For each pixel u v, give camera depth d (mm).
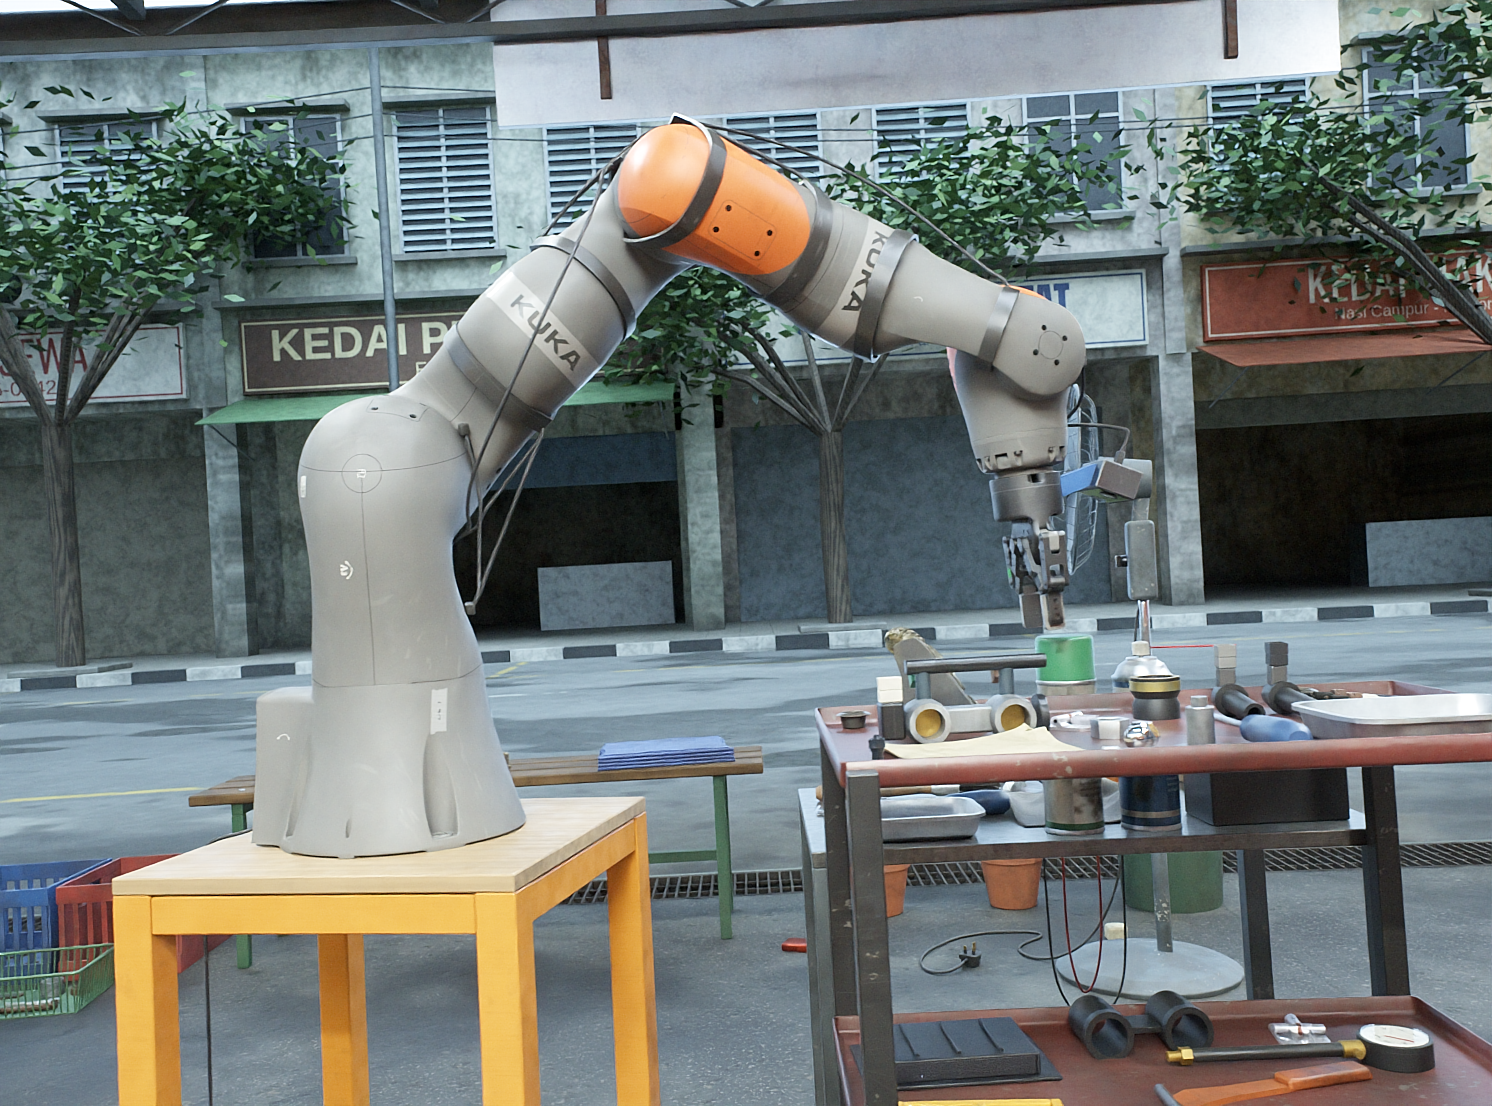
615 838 1477
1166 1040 1369
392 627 1352
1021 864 3775
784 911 3912
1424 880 3940
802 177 1442
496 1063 1216
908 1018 1470
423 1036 3041
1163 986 3031
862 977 1049
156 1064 1301
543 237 1449
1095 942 3353
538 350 1381
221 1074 2897
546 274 1388
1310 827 1517
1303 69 4041
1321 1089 1275
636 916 1541
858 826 1049
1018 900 3796
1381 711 1228
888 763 1074
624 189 1383
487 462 1461
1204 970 3096
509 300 1385
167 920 1295
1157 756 1071
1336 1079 1281
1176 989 3021
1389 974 1466
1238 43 4030
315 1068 2891
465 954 3667
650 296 1482
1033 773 1072
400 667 1359
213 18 4534
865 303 1425
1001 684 1291
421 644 1364
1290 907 3711
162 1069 1309
